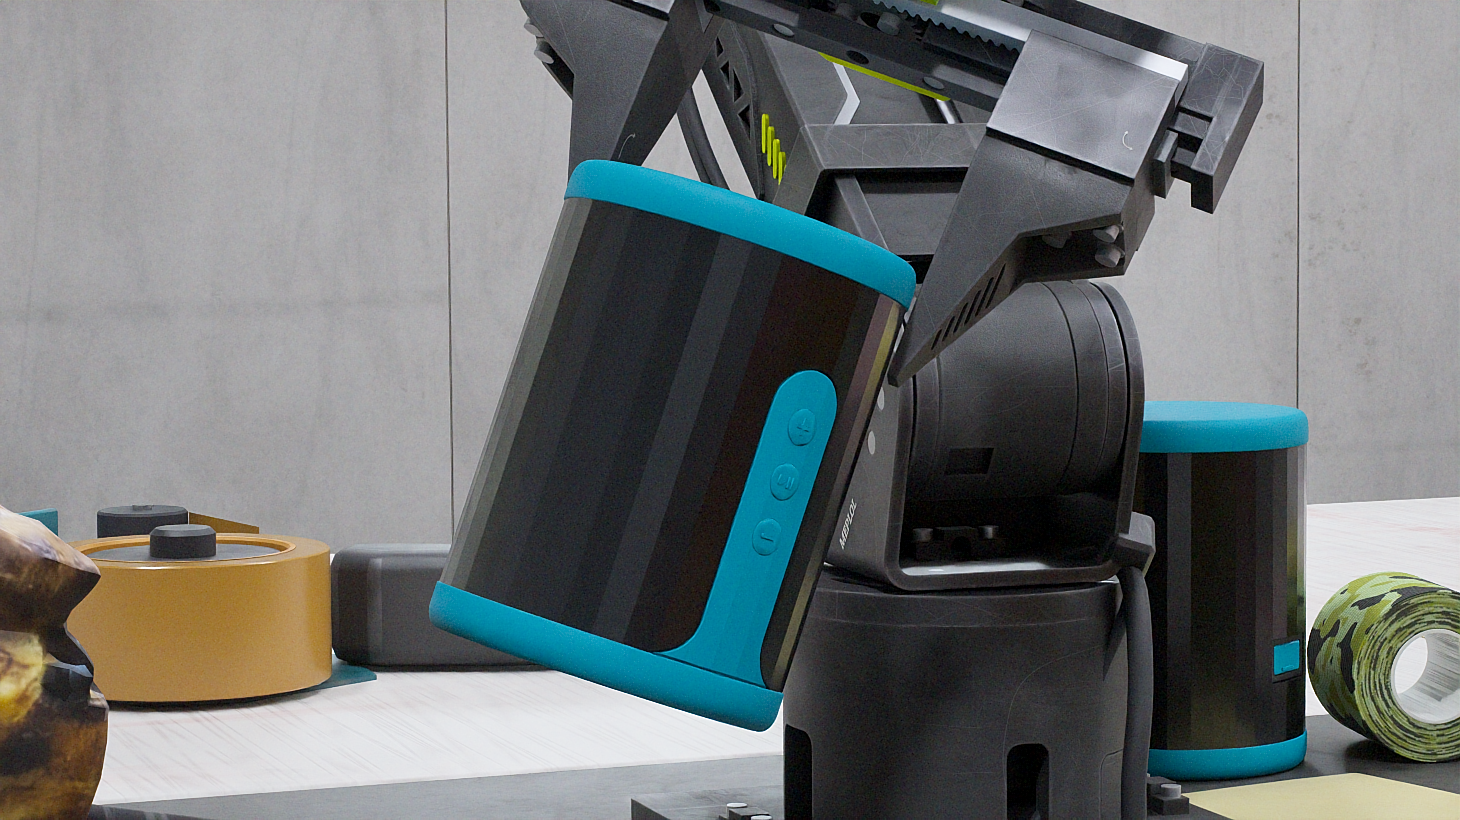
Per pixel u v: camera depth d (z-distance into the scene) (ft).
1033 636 3.067
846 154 3.217
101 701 2.288
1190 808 3.279
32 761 2.255
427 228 9.819
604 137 2.832
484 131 9.857
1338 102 10.778
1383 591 3.824
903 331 3.030
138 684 4.165
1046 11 2.833
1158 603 3.673
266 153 9.648
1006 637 3.060
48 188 9.450
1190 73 2.797
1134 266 10.580
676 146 10.055
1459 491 11.020
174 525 4.345
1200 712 3.678
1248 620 3.684
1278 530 3.700
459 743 3.953
